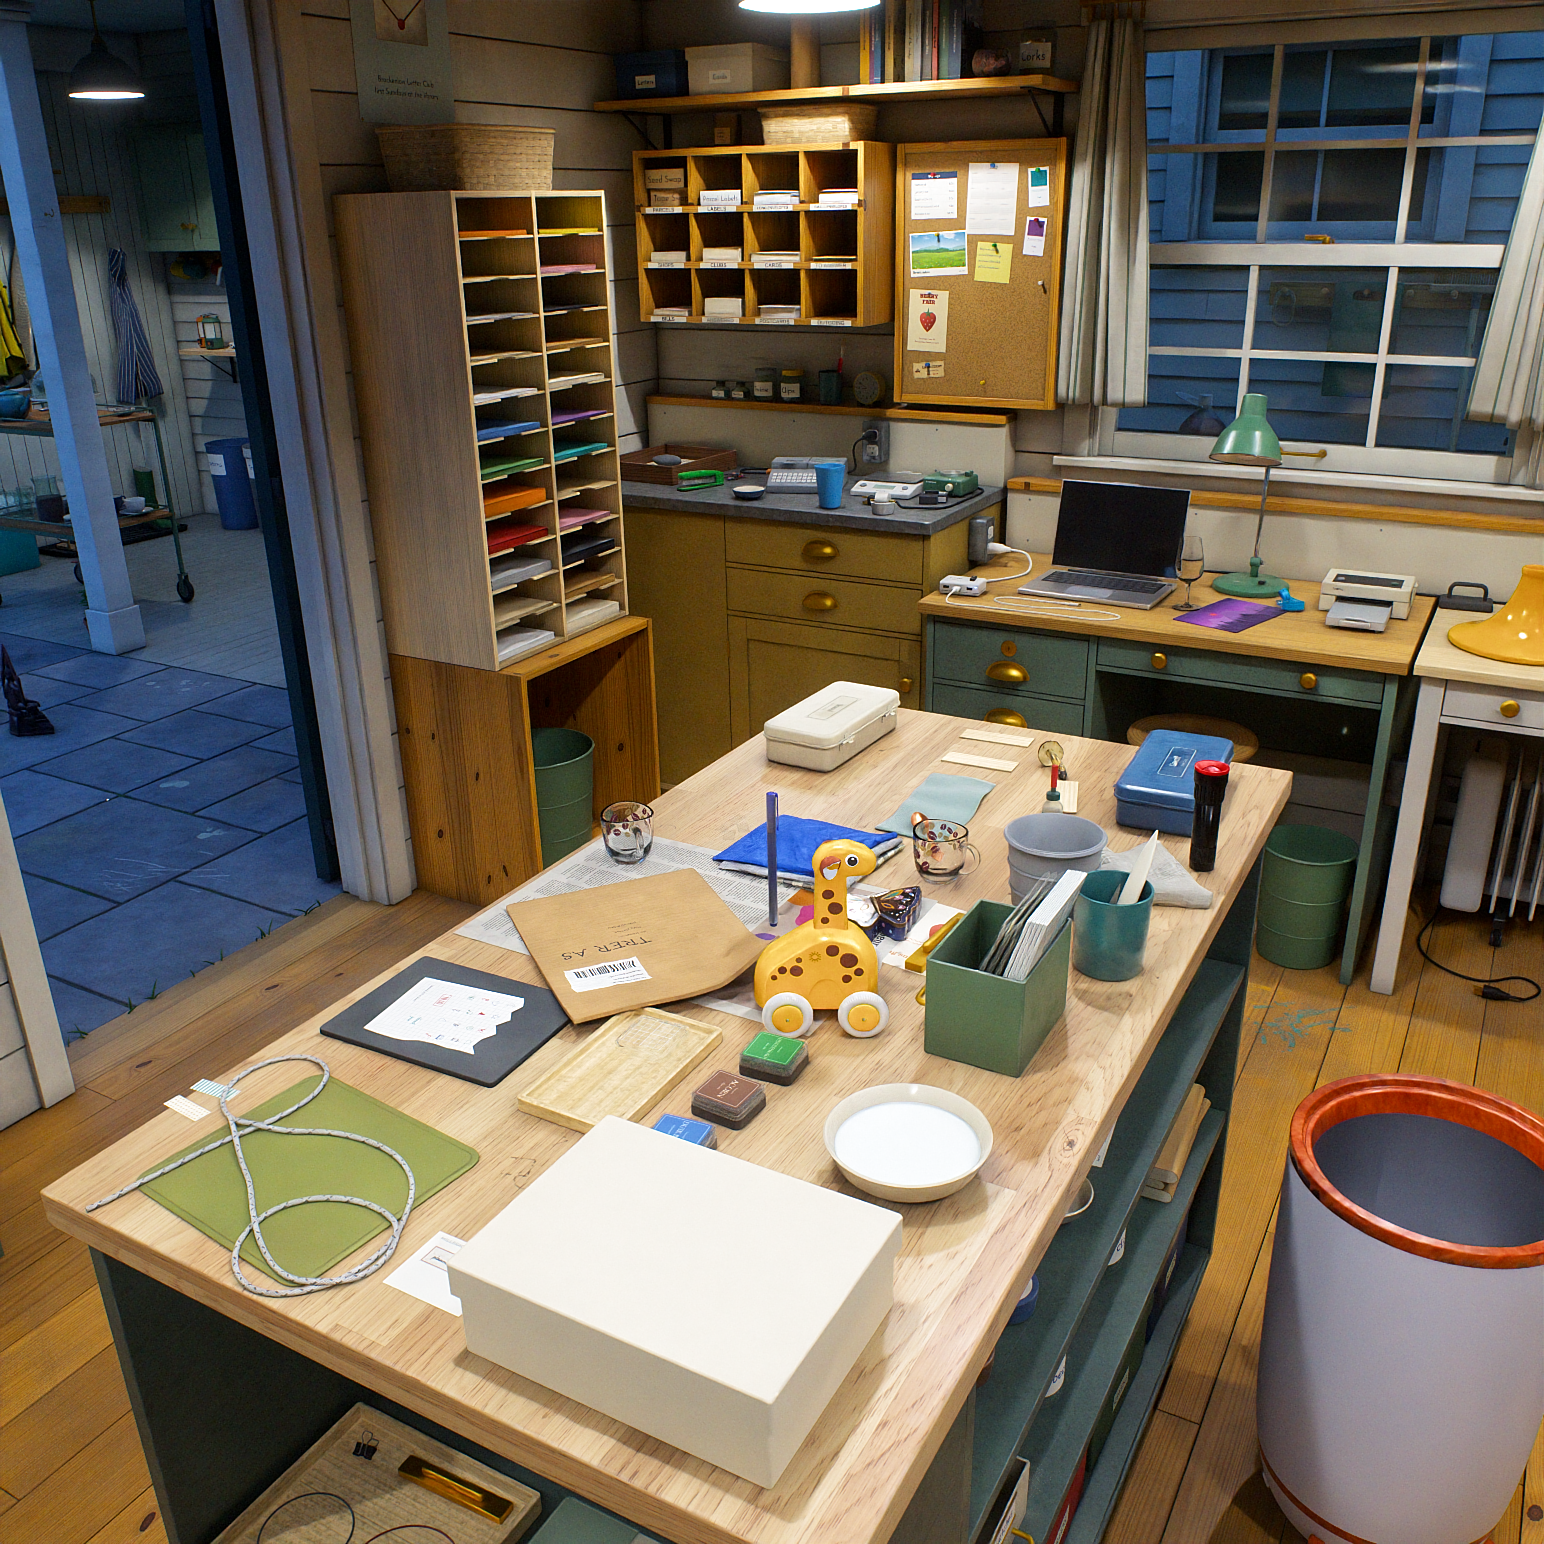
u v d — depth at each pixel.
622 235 3.772
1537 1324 1.471
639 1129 1.009
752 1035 1.258
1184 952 1.382
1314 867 2.941
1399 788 2.884
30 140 4.773
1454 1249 1.433
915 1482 0.839
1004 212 3.316
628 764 3.676
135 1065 2.783
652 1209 0.928
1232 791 1.756
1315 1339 1.581
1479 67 4.356
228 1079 1.206
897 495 3.429
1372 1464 1.571
